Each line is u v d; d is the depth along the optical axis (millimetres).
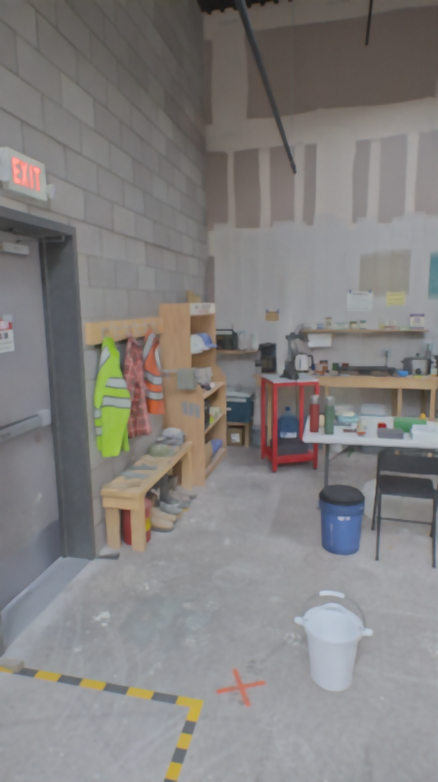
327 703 2100
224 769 1808
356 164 5461
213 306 5226
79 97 3014
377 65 5250
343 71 5337
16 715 2062
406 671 2275
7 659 2376
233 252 5946
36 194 2533
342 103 5392
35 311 2987
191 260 5392
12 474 2813
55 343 3100
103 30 3300
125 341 3760
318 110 5461
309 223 5684
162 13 4344
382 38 5197
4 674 2294
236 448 5849
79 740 1939
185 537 3623
